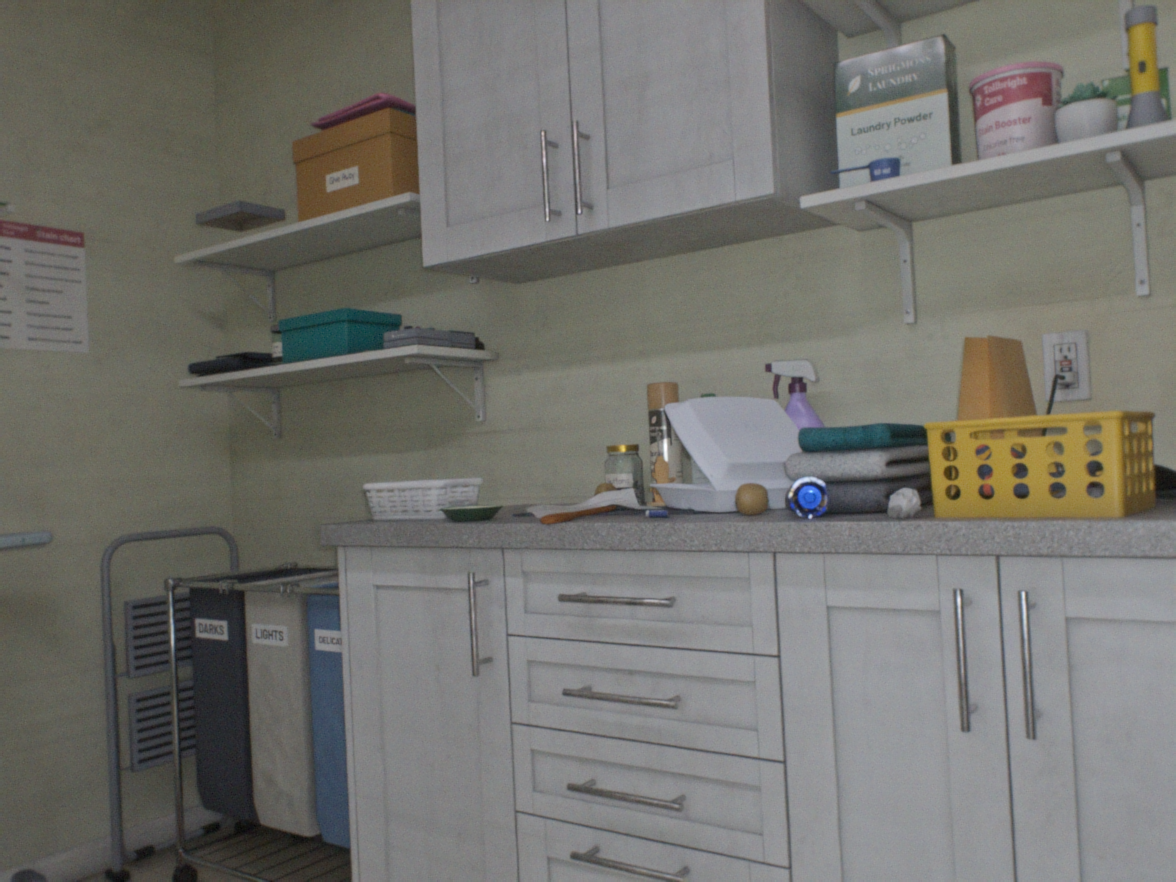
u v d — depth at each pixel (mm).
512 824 1677
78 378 2686
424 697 1803
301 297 2840
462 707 1750
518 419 2386
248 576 2686
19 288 2572
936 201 1687
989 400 1520
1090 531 1127
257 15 2938
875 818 1324
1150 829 1139
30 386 2586
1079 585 1171
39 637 2572
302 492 2848
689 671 1476
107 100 2790
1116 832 1159
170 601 2532
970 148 1779
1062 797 1185
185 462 2924
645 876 1474
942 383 1812
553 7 1917
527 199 1970
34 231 2609
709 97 1734
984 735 1235
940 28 1806
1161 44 1606
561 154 1911
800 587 1373
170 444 2889
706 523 1411
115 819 2594
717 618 1457
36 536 2305
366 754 1882
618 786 1561
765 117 1665
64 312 2660
